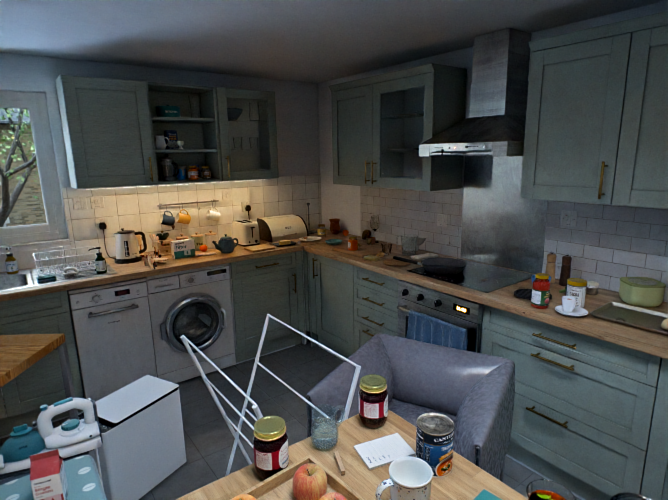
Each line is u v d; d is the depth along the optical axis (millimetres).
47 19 2117
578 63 2029
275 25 2278
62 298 2675
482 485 995
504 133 2295
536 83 2189
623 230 2265
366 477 1026
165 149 3423
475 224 2979
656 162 1845
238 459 2440
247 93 3445
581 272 2465
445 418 1061
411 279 2677
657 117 1819
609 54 1924
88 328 2779
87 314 2762
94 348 2820
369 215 3839
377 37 2549
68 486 1056
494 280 2548
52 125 2977
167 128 3406
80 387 2819
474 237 3001
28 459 1131
